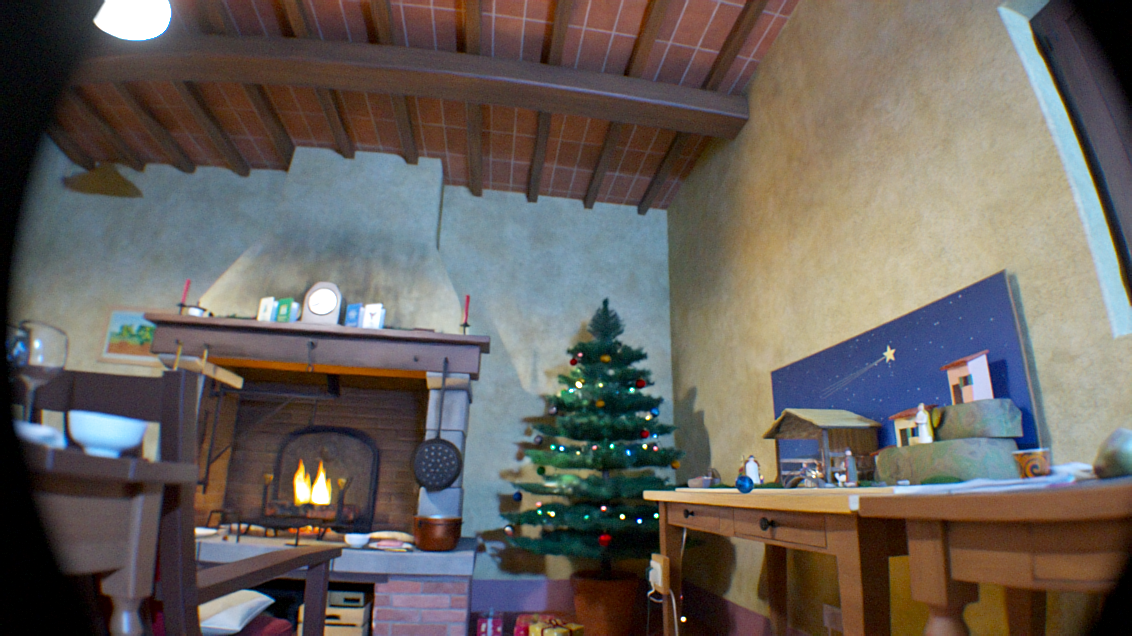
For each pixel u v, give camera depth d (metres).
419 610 2.263
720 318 2.955
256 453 2.973
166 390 0.705
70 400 0.690
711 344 3.056
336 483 3.001
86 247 3.150
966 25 1.319
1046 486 0.621
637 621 2.888
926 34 1.481
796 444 2.059
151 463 0.542
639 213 4.040
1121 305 0.944
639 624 2.821
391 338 2.749
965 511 0.595
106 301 3.086
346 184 3.311
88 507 0.470
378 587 2.255
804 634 1.911
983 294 1.243
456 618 2.281
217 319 2.546
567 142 3.322
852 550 0.917
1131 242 0.949
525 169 3.615
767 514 1.253
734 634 2.471
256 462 2.960
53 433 0.402
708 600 2.812
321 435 3.063
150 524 0.576
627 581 2.532
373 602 2.475
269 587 2.664
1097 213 1.015
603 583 2.495
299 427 3.068
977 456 1.035
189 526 0.720
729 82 2.780
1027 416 1.092
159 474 0.558
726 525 1.469
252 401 3.054
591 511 2.495
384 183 3.365
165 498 0.695
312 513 2.676
